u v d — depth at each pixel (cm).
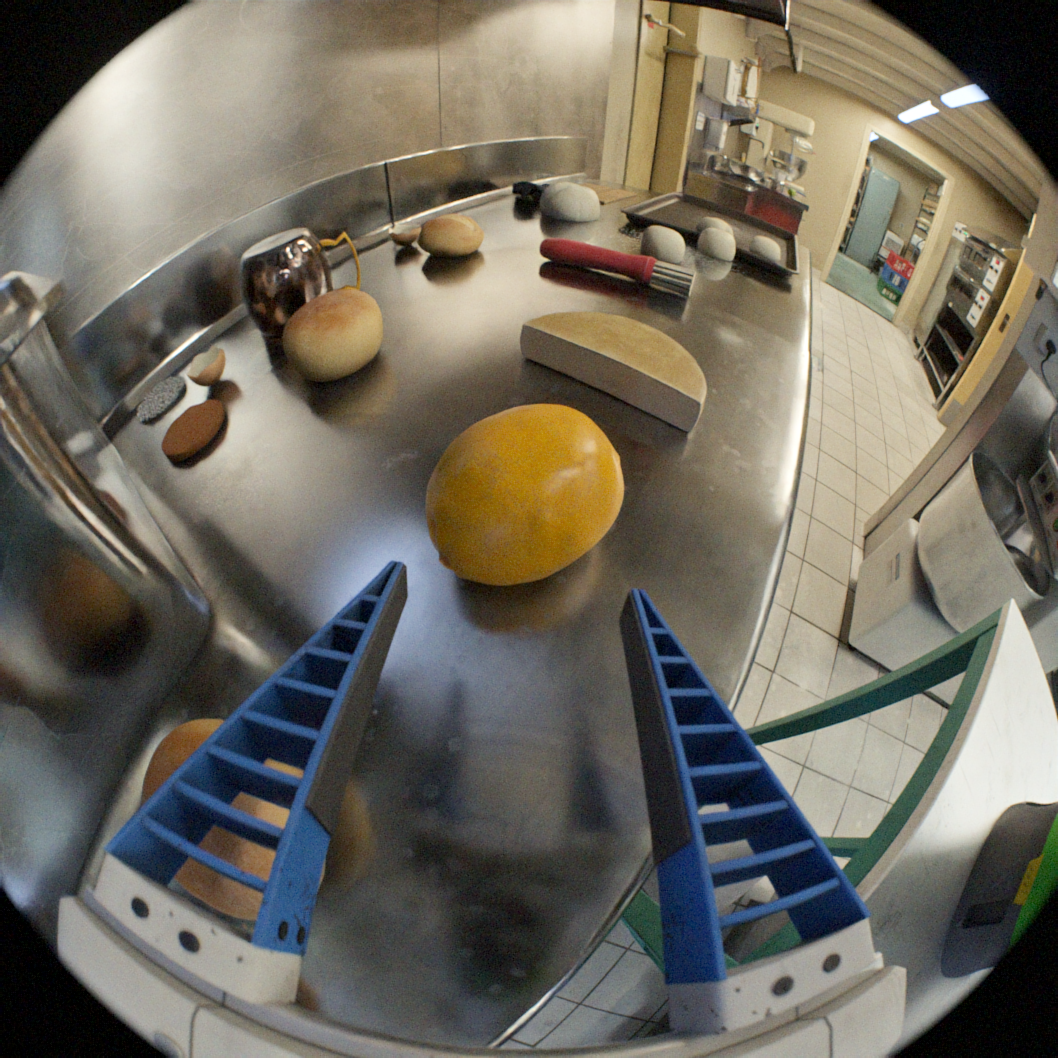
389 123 36.2
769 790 6.9
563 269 40.3
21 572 6.1
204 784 5.6
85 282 17.0
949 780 12.3
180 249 25.3
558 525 15.8
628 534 22.1
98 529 9.9
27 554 6.3
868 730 92.4
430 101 37.5
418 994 9.4
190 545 21.0
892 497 116.8
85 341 20.2
